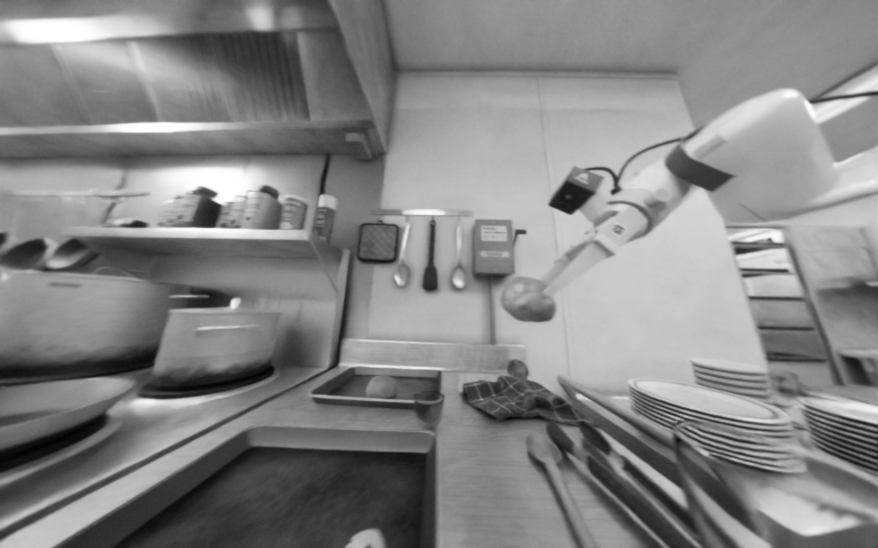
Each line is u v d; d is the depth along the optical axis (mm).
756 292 1703
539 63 1053
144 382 496
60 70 839
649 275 827
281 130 866
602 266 840
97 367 482
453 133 1010
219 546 166
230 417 369
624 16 867
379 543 156
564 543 180
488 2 843
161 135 897
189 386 427
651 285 817
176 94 855
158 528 176
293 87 839
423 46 998
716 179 212
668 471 364
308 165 983
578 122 1010
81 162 1026
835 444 380
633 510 202
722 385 543
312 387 523
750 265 1743
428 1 845
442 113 1041
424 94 1073
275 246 643
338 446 297
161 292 593
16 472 216
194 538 170
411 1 846
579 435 349
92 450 263
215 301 756
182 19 762
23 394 305
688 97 1183
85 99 873
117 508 171
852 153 1517
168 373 420
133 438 292
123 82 849
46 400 314
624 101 1036
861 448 351
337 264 748
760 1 802
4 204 978
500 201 918
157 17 761
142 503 184
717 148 198
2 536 167
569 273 230
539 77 1080
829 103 1121
